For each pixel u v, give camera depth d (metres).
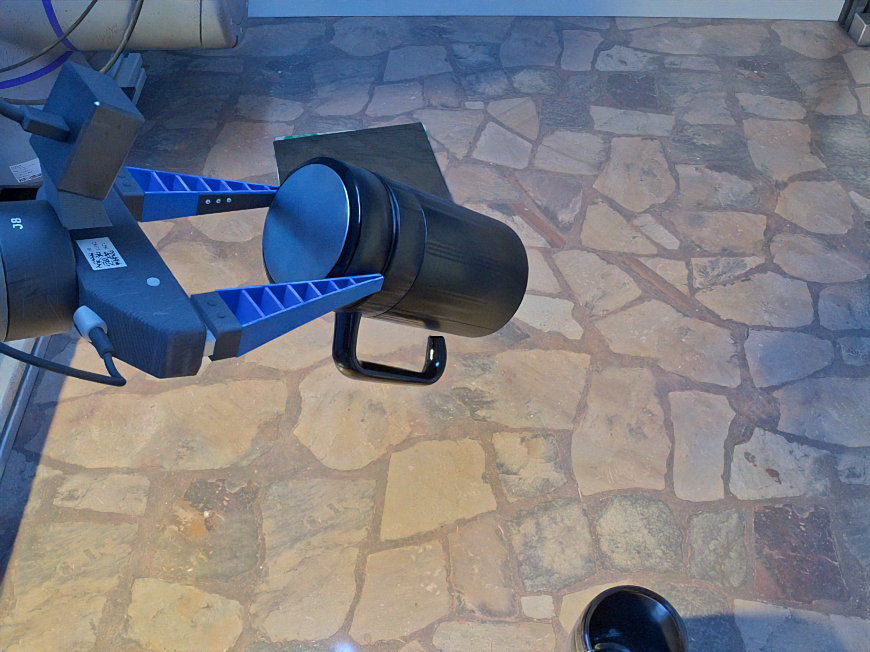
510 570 0.651
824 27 1.268
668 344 0.815
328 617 0.622
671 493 0.701
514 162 1.009
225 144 1.023
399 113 1.075
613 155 1.023
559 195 0.968
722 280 0.877
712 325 0.833
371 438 0.733
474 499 0.694
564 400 0.766
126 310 0.338
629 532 0.676
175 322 0.340
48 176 0.338
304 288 0.411
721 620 0.626
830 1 1.258
